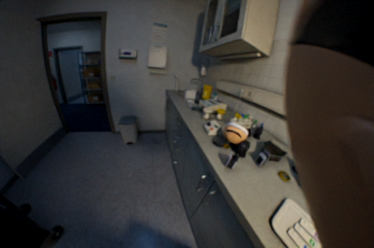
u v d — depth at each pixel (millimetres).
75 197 573
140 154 1356
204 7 1153
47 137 818
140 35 1114
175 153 1032
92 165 961
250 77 768
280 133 554
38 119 680
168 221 673
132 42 1123
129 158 1241
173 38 1286
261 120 698
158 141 1711
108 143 1389
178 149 873
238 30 456
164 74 1512
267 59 595
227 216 253
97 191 723
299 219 138
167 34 1230
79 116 1897
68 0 470
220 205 294
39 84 656
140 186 928
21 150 410
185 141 675
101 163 1034
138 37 1118
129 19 950
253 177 281
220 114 688
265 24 441
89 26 1625
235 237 204
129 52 1133
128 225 562
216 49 761
